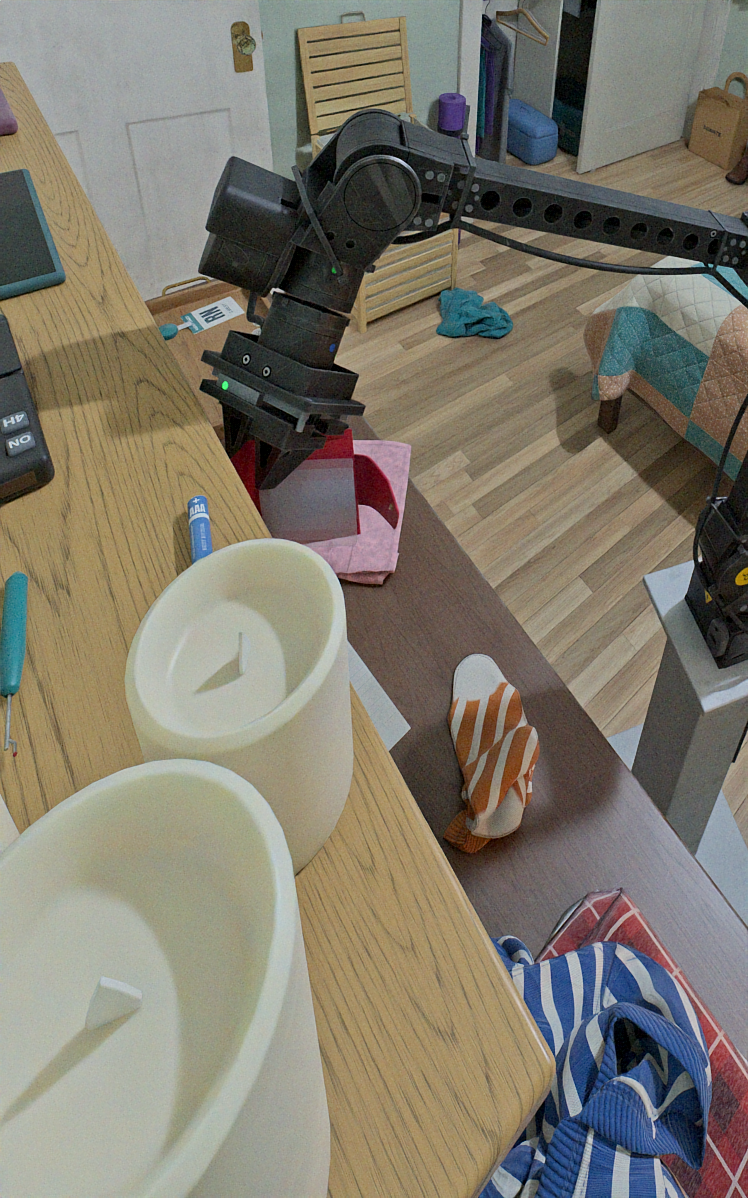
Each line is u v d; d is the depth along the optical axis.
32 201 0.625
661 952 0.566
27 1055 0.143
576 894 0.643
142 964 0.156
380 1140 0.231
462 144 0.535
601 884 0.651
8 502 0.399
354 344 2.494
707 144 4.136
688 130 4.367
